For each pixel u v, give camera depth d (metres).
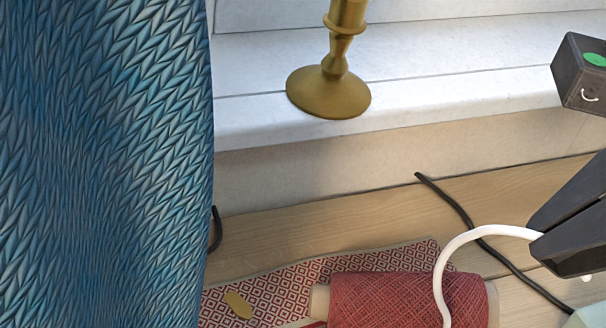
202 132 0.181
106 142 0.164
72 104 0.148
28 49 0.124
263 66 0.637
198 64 0.165
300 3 0.673
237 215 0.701
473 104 0.653
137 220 0.187
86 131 0.155
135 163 0.174
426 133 0.741
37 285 0.138
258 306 0.619
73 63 0.144
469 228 0.737
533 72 0.708
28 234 0.130
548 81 0.699
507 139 0.809
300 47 0.672
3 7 0.112
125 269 0.193
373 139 0.715
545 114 0.800
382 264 0.680
